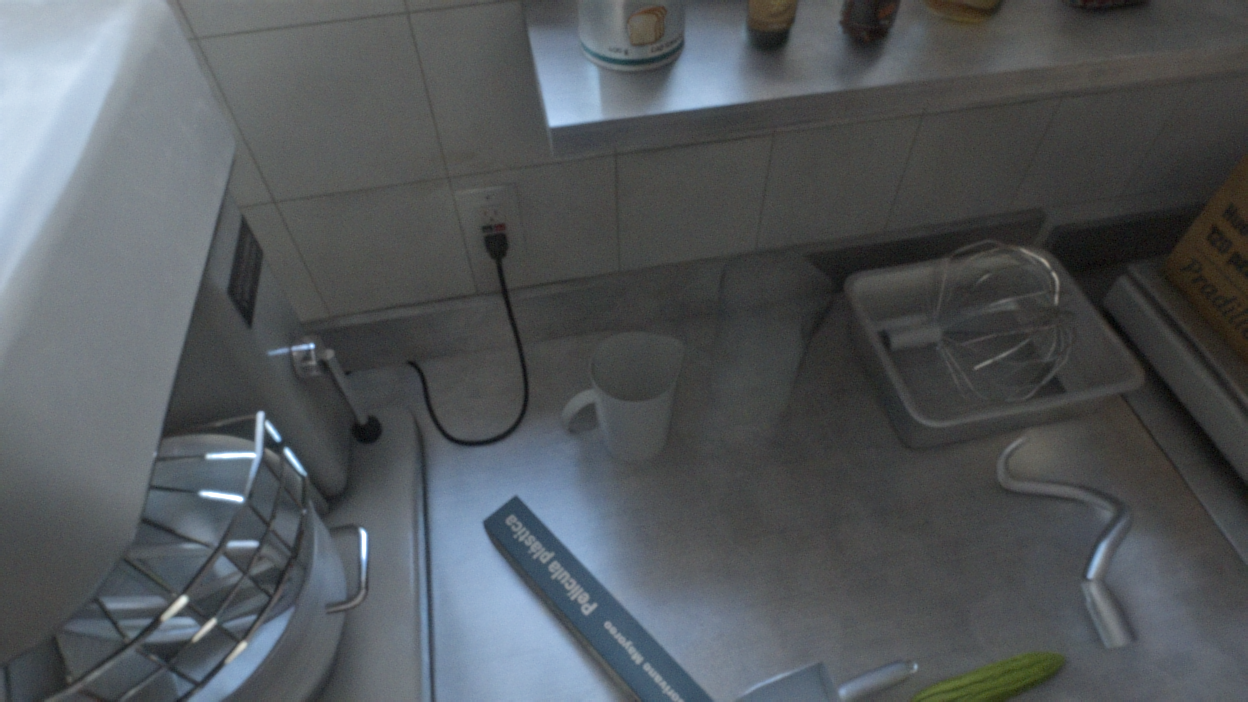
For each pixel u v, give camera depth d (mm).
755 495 930
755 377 1047
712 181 949
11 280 328
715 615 836
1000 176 1047
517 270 1001
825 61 642
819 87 616
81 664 659
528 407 1020
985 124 966
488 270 990
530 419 1007
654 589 856
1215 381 984
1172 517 901
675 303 1088
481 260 967
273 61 718
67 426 344
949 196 1058
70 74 424
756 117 618
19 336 322
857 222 1062
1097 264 1227
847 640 816
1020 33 670
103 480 367
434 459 970
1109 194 1125
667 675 746
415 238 924
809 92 611
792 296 1130
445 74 765
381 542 833
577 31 680
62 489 339
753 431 990
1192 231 1017
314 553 597
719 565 873
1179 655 797
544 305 1035
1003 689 747
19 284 331
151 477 418
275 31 696
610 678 794
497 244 925
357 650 758
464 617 838
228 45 697
